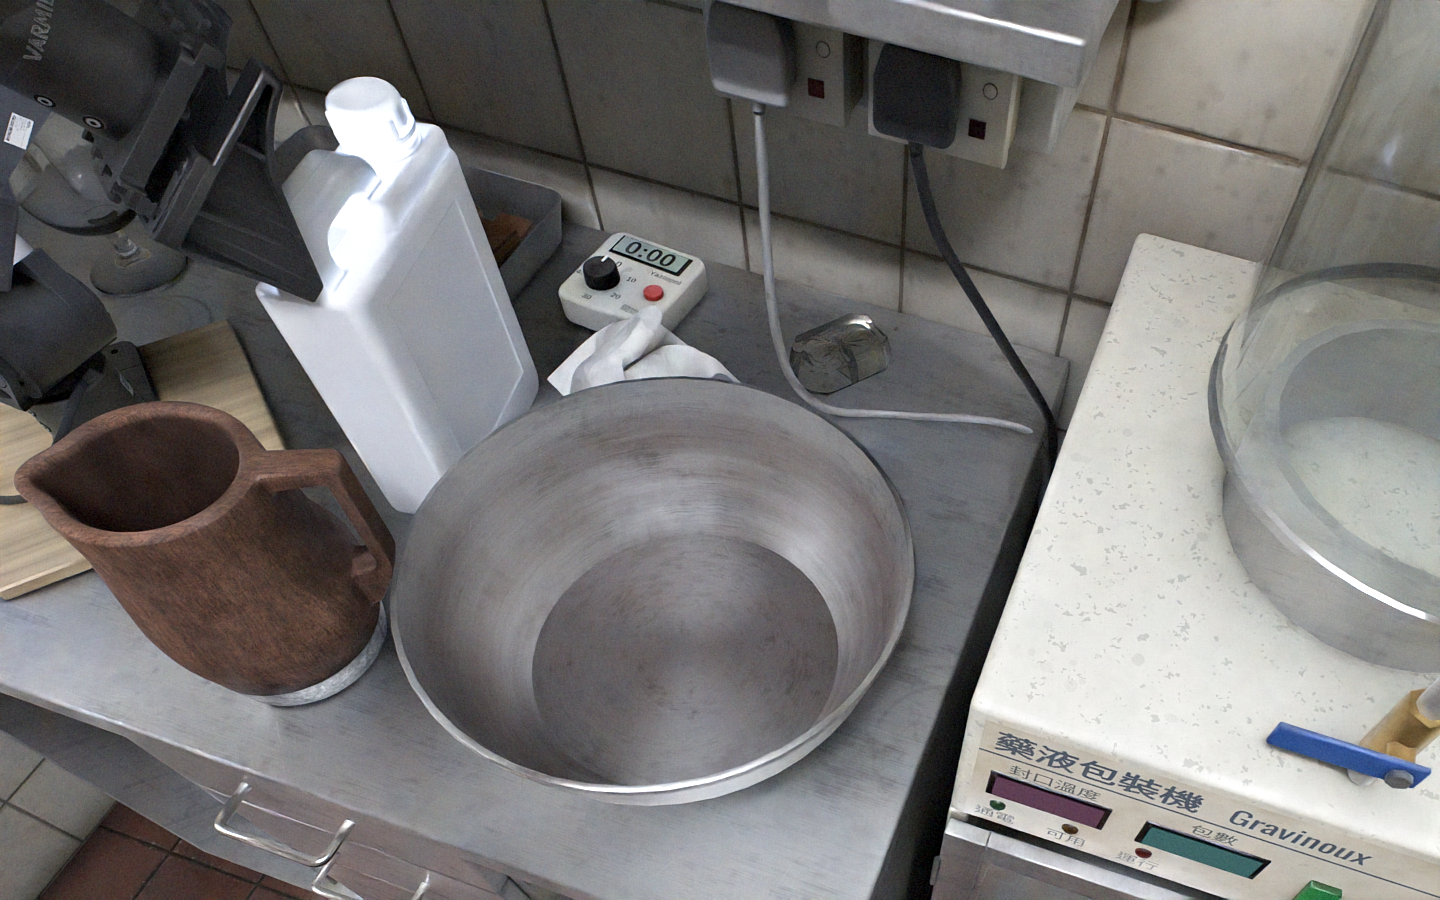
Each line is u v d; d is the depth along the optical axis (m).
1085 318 0.832
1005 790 0.559
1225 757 0.488
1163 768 0.487
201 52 0.445
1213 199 0.711
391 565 0.615
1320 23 0.599
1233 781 0.482
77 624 0.673
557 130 0.841
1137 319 0.646
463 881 0.784
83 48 0.426
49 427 0.685
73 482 0.536
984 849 0.614
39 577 0.677
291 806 0.746
